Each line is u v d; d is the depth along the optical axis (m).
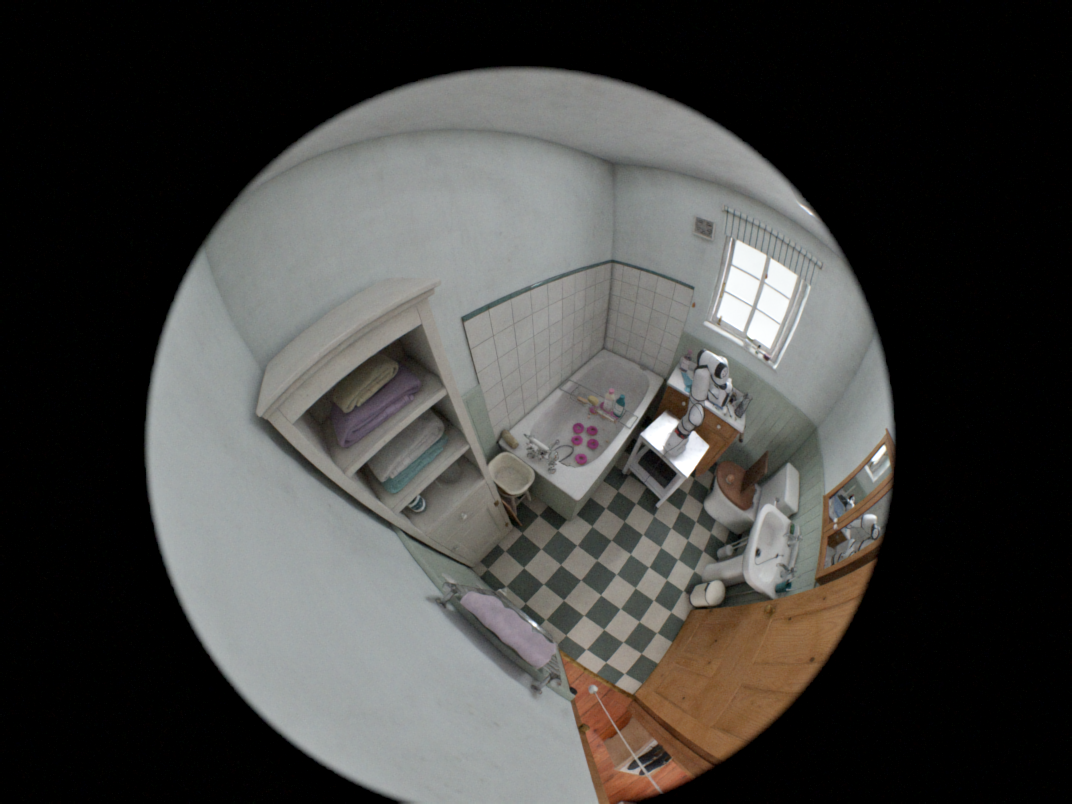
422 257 0.676
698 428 1.658
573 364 2.003
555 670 0.444
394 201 0.444
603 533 1.823
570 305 1.505
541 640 0.596
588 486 1.481
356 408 0.602
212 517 0.093
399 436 0.824
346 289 0.547
